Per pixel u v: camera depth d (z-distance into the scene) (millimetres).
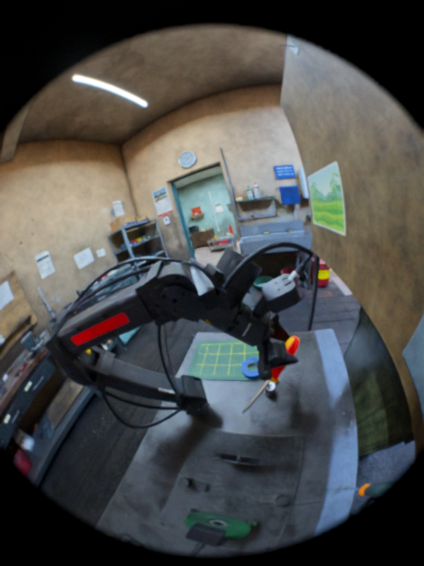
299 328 1408
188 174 2054
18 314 621
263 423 277
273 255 2268
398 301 126
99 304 184
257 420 289
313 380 331
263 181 1731
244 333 212
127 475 146
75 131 655
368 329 322
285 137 1235
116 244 2138
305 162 424
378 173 97
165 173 2003
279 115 1025
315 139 253
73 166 1047
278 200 1813
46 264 1027
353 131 88
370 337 311
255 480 137
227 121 1302
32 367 452
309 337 474
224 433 269
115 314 167
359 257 262
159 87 619
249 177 1757
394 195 83
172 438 276
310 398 288
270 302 185
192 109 1234
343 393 249
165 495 111
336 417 204
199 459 210
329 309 1472
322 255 545
